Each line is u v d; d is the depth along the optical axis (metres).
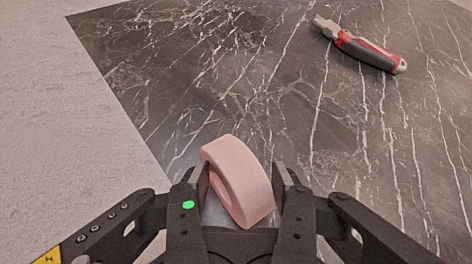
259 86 0.256
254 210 0.125
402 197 0.199
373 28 0.358
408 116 0.257
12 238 0.151
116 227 0.078
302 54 0.299
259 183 0.125
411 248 0.066
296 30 0.329
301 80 0.270
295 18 0.348
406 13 0.401
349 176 0.205
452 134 0.249
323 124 0.235
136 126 0.208
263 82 0.260
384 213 0.189
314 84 0.268
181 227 0.069
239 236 0.073
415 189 0.205
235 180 0.121
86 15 0.292
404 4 0.421
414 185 0.207
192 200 0.086
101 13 0.298
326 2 0.389
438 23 0.394
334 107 0.251
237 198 0.120
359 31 0.348
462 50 0.352
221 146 0.137
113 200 0.172
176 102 0.229
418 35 0.363
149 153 0.197
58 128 0.200
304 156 0.211
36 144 0.190
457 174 0.220
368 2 0.408
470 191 0.211
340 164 0.211
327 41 0.323
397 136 0.238
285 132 0.224
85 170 0.182
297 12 0.359
